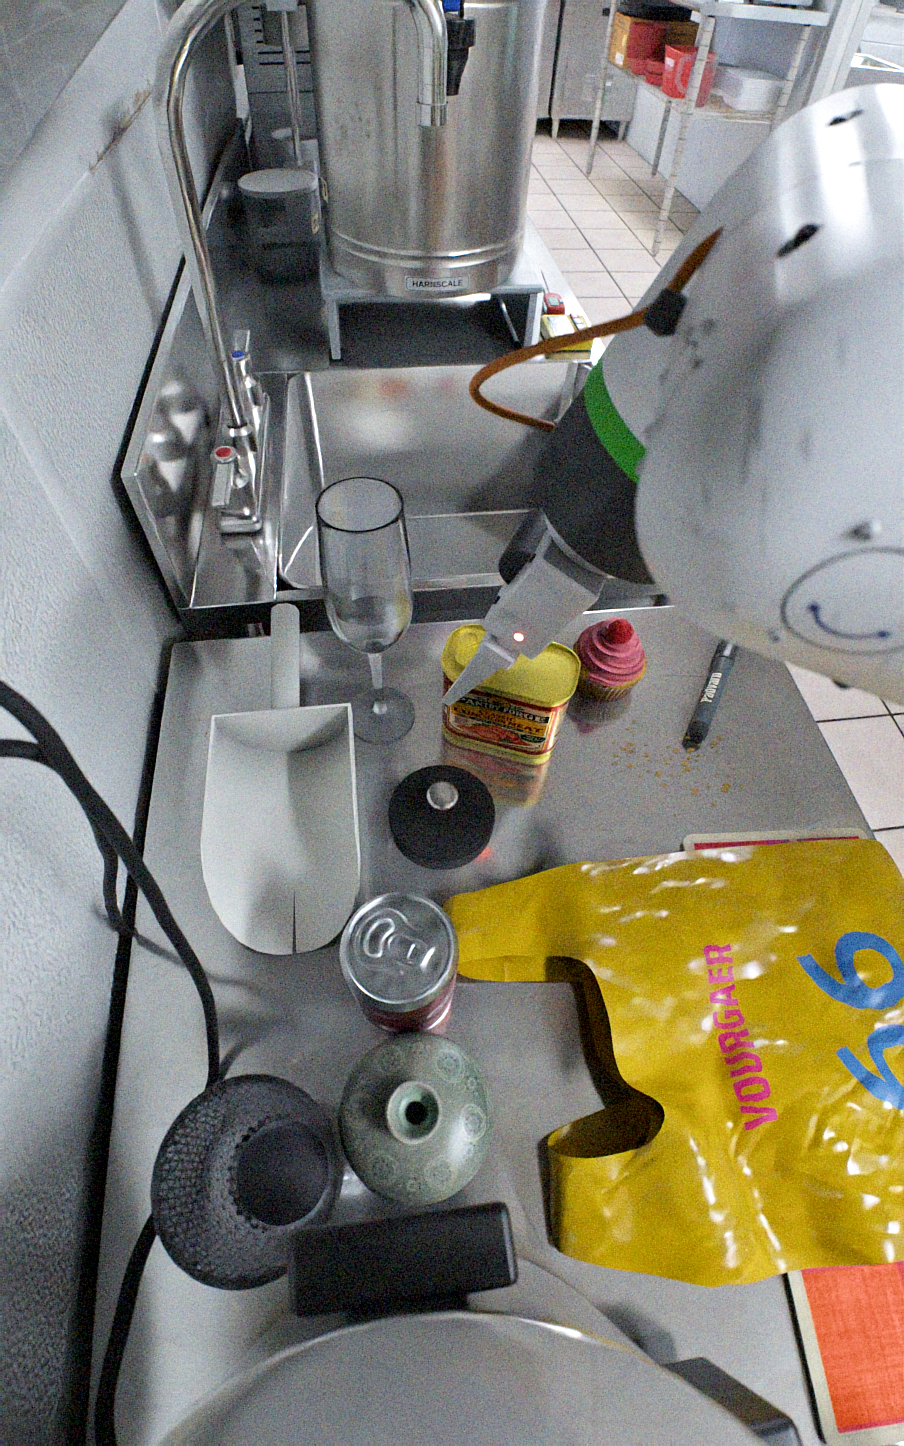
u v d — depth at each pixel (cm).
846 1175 35.3
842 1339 32.5
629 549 30.5
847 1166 35.5
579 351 92.7
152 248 65.8
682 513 14.0
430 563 103.7
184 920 45.0
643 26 310.7
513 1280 21.3
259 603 62.6
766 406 12.3
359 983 34.7
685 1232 33.0
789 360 12.1
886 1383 31.4
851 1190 34.8
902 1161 36.3
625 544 30.3
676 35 329.1
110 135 54.9
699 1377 27.8
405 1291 21.0
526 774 52.5
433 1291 21.0
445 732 54.6
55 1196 33.8
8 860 33.5
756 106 290.1
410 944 35.8
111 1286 33.4
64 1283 33.3
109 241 53.7
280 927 44.9
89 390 48.4
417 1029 40.0
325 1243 21.7
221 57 110.1
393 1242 21.8
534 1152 37.9
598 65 426.0
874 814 150.4
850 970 42.9
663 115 390.2
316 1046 40.8
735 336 13.5
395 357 90.1
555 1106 39.3
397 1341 16.8
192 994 42.3
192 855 47.8
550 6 401.6
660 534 14.9
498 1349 16.7
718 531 13.5
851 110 18.3
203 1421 15.6
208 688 56.5
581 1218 33.9
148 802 54.5
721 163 353.7
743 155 332.7
